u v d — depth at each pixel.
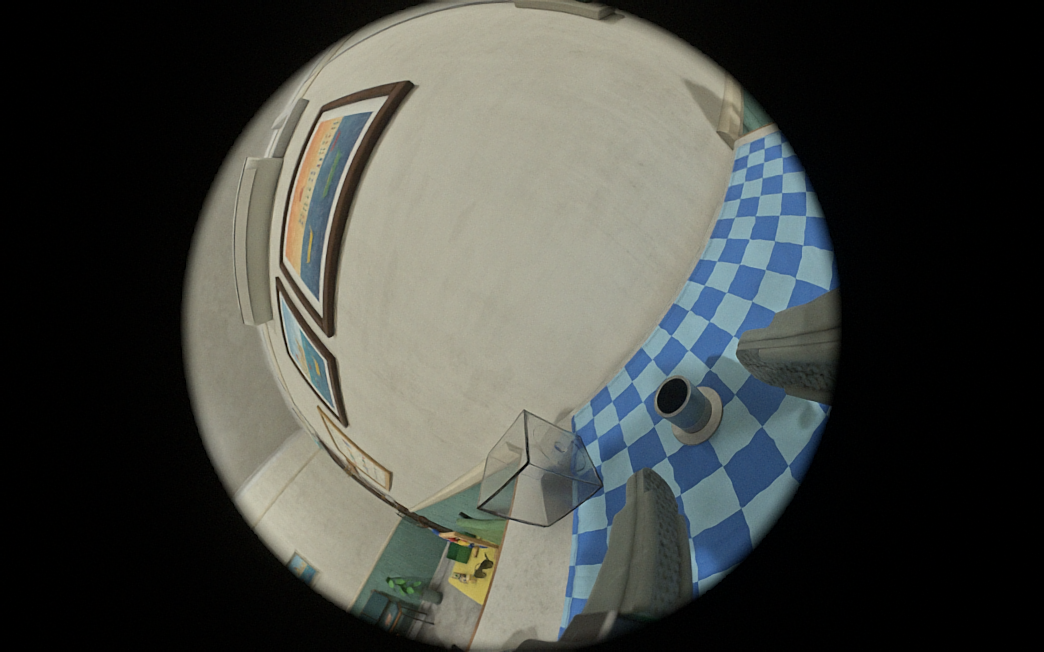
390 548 1.005
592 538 0.073
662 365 0.133
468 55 0.088
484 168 0.172
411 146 0.169
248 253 0.235
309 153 0.168
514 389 0.264
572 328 0.218
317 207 0.217
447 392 0.295
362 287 0.261
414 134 0.161
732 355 0.067
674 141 0.105
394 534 1.237
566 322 0.217
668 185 0.134
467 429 0.321
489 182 0.177
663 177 0.132
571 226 0.180
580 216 0.174
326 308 0.279
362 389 0.370
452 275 0.224
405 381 0.311
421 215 0.204
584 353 0.225
